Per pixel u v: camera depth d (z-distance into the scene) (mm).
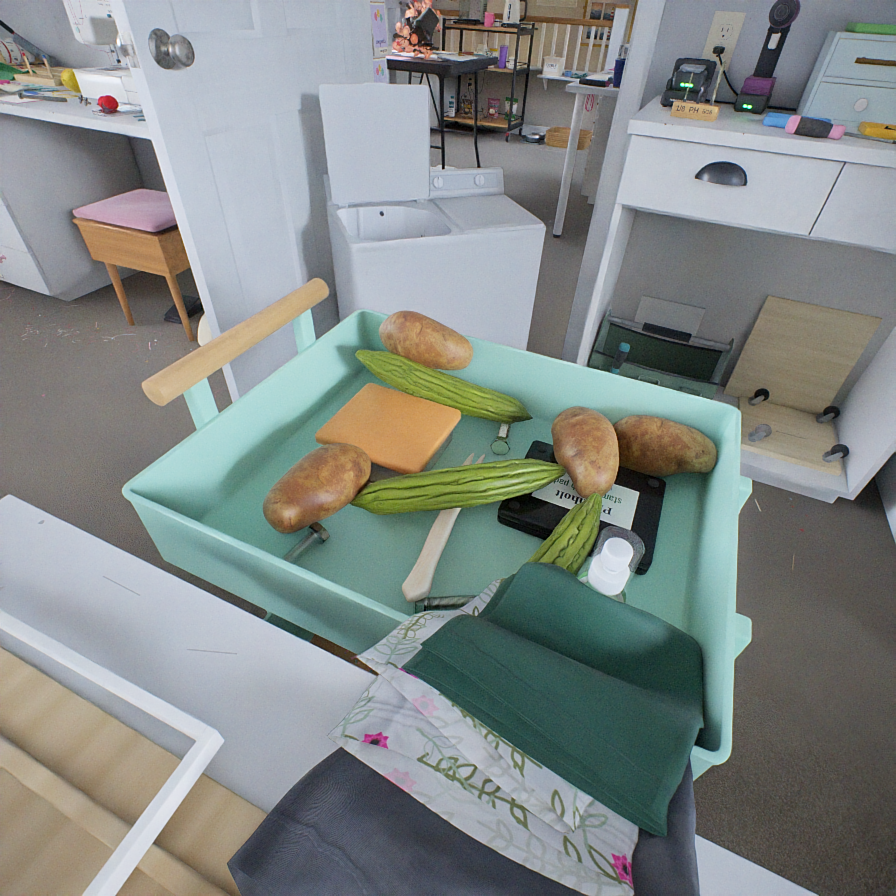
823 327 1500
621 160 1481
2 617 242
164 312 2144
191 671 252
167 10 1004
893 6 1111
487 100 5268
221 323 1373
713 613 339
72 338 1960
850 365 1523
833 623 1184
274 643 264
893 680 1088
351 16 1504
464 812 194
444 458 523
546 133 4901
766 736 992
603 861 185
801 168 1006
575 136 2672
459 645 269
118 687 221
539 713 238
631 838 196
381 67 1945
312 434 542
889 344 1440
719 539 383
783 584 1259
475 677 250
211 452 434
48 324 2029
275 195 1429
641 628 309
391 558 428
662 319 1676
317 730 234
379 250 1298
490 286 1478
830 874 837
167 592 283
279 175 1428
